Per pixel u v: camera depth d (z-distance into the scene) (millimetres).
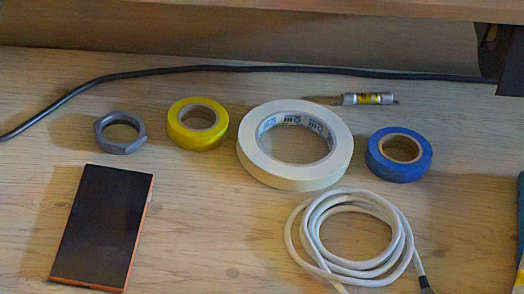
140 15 1092
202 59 1114
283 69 1093
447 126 1040
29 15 1109
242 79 1092
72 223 949
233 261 928
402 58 1095
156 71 1093
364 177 994
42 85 1090
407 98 1068
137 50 1130
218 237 947
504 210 963
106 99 1074
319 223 949
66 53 1125
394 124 1043
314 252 913
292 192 983
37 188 991
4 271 924
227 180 994
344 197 955
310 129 1039
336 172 977
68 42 1132
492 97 1067
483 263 921
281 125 1044
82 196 971
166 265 926
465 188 982
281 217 962
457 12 856
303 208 965
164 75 1098
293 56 1111
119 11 1091
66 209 973
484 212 962
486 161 1006
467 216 959
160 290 907
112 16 1097
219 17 1081
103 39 1123
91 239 936
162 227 956
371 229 950
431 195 977
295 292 903
